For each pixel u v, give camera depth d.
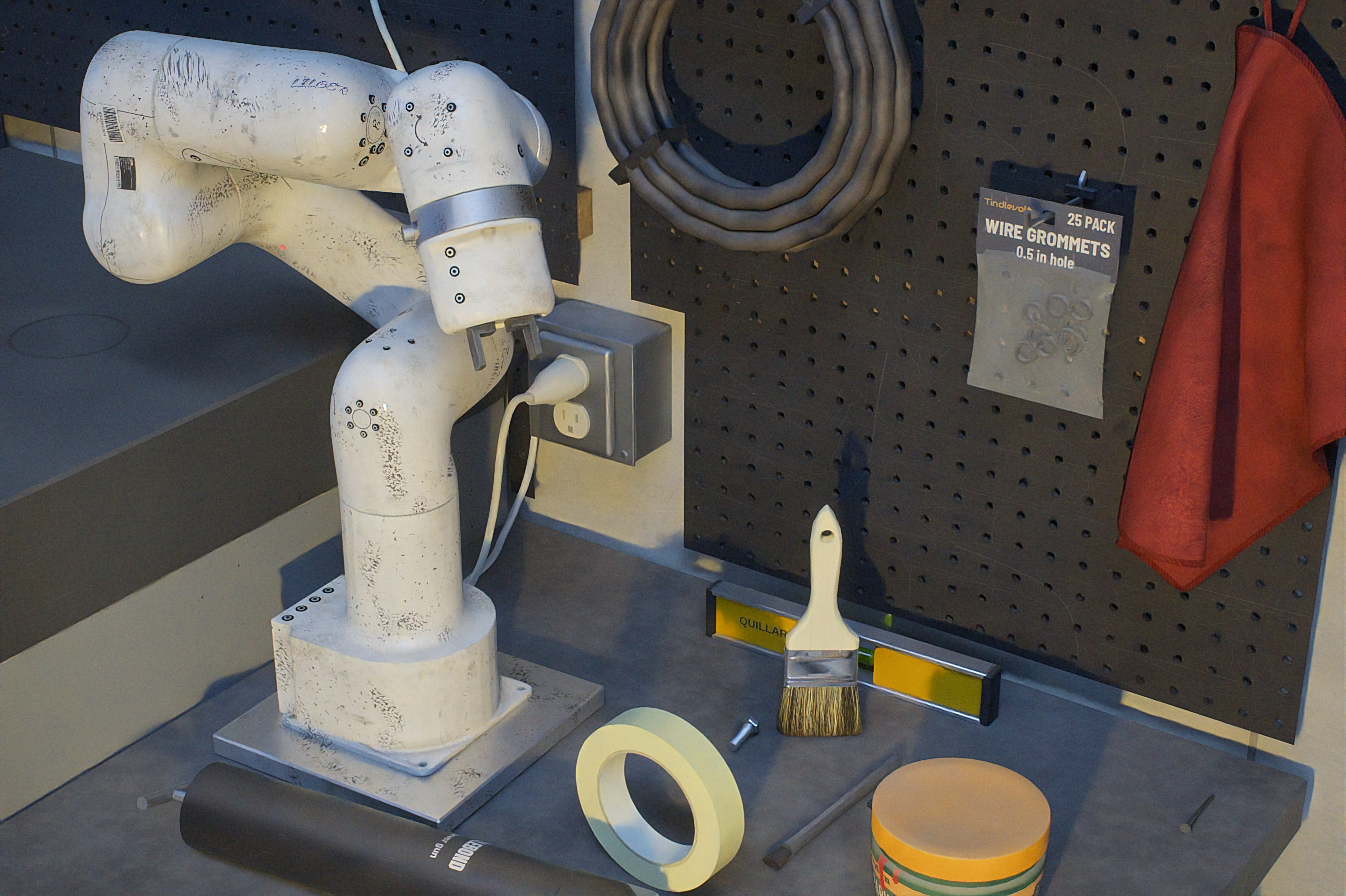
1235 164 1.295
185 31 1.842
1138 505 1.343
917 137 1.462
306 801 1.334
